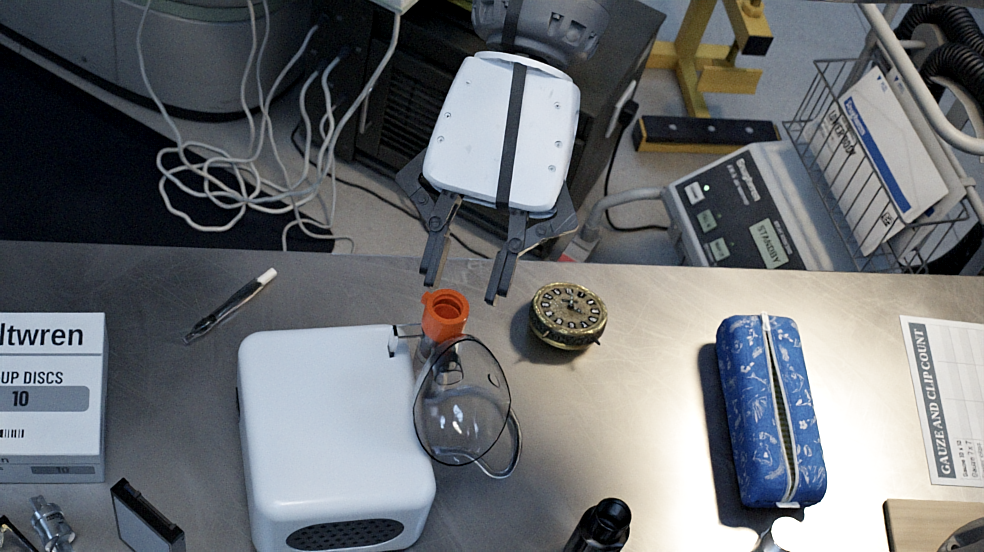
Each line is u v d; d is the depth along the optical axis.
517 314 1.250
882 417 1.250
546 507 1.125
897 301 1.350
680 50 2.760
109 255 1.207
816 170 1.966
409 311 1.230
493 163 0.887
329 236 2.322
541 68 0.881
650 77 2.775
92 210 2.276
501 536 1.099
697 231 2.066
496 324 1.239
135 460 1.080
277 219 2.339
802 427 1.154
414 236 2.387
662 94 2.749
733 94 2.792
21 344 1.067
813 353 1.285
